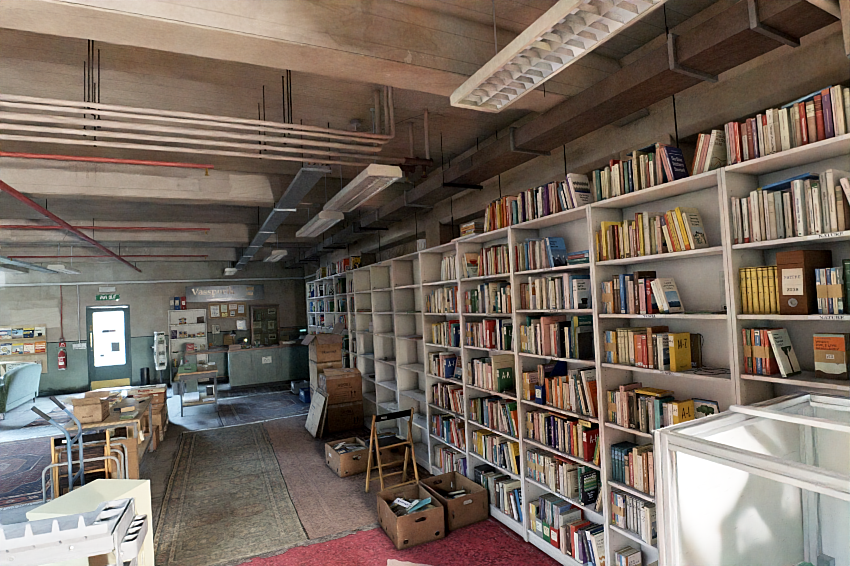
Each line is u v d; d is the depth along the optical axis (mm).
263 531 3720
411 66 2246
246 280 12720
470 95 2100
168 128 2584
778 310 1869
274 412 7995
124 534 1792
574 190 2883
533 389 3364
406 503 3681
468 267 4088
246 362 10555
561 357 3006
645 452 2483
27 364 9167
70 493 2706
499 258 3623
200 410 8416
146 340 11582
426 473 4841
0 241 6456
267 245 10818
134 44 1912
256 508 4161
